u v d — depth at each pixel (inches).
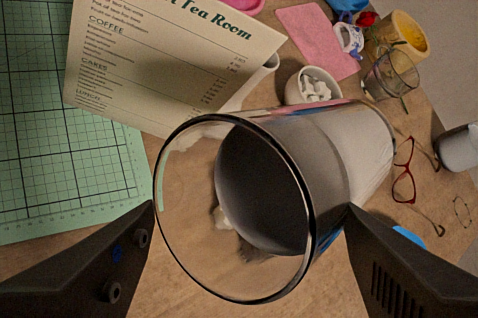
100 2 9.03
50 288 2.80
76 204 12.86
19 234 11.51
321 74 20.15
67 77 12.36
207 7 8.79
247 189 5.82
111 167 14.07
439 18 42.18
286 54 22.30
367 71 26.43
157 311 12.93
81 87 12.84
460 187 27.29
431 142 27.45
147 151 15.23
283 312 15.46
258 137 5.52
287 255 5.52
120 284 3.87
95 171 13.68
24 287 2.79
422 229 22.67
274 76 20.95
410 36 27.99
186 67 11.06
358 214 4.33
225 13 8.90
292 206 5.37
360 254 4.17
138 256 4.33
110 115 14.44
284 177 5.37
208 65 10.84
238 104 15.94
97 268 3.37
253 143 5.59
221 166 6.06
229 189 6.04
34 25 14.59
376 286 3.76
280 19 23.24
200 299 13.91
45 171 12.72
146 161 14.91
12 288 2.58
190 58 10.66
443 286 2.79
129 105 13.54
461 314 2.41
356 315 17.36
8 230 11.39
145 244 4.27
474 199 27.81
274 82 20.75
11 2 14.44
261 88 20.03
